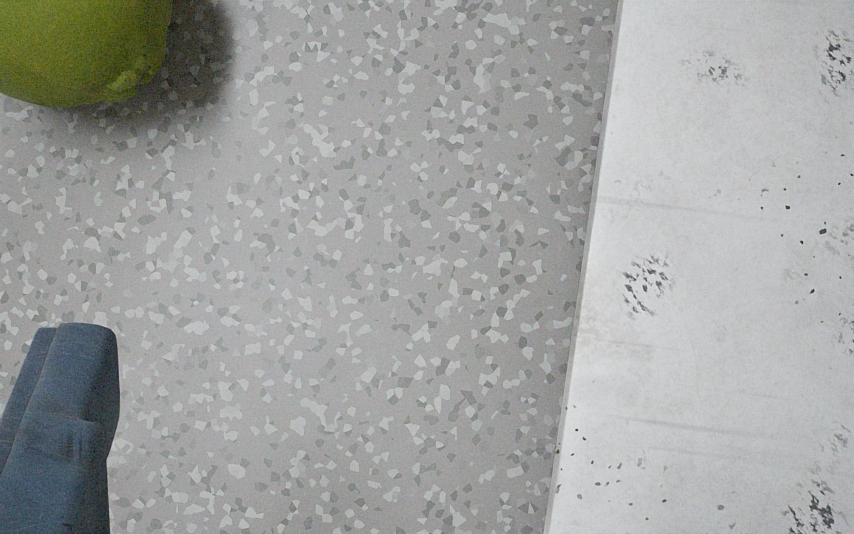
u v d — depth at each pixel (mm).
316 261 553
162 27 538
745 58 528
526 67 552
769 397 514
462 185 550
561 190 545
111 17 521
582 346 524
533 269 544
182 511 549
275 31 564
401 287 548
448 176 551
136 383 556
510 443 538
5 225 569
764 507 511
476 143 551
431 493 539
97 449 283
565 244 543
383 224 552
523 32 553
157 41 538
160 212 562
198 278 558
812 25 526
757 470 512
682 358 519
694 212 524
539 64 551
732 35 529
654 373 520
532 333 541
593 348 523
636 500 516
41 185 569
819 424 511
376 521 540
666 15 533
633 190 528
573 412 522
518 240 545
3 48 521
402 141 554
